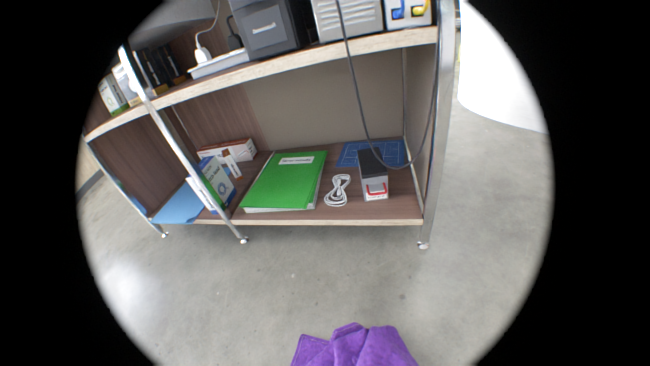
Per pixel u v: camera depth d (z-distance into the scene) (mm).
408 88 674
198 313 584
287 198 646
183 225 940
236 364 456
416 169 653
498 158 778
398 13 247
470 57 1003
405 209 546
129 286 717
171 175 957
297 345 464
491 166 756
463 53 1082
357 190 648
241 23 325
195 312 588
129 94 571
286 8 301
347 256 626
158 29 484
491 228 567
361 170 560
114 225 1106
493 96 948
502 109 934
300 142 947
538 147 759
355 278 568
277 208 654
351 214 578
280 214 648
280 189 691
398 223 535
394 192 603
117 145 715
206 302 609
